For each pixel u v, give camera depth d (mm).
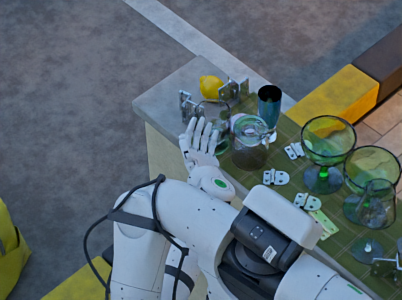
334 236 2145
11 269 3053
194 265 1867
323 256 2115
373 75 3511
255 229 1584
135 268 1700
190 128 2172
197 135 2183
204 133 2187
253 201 1596
